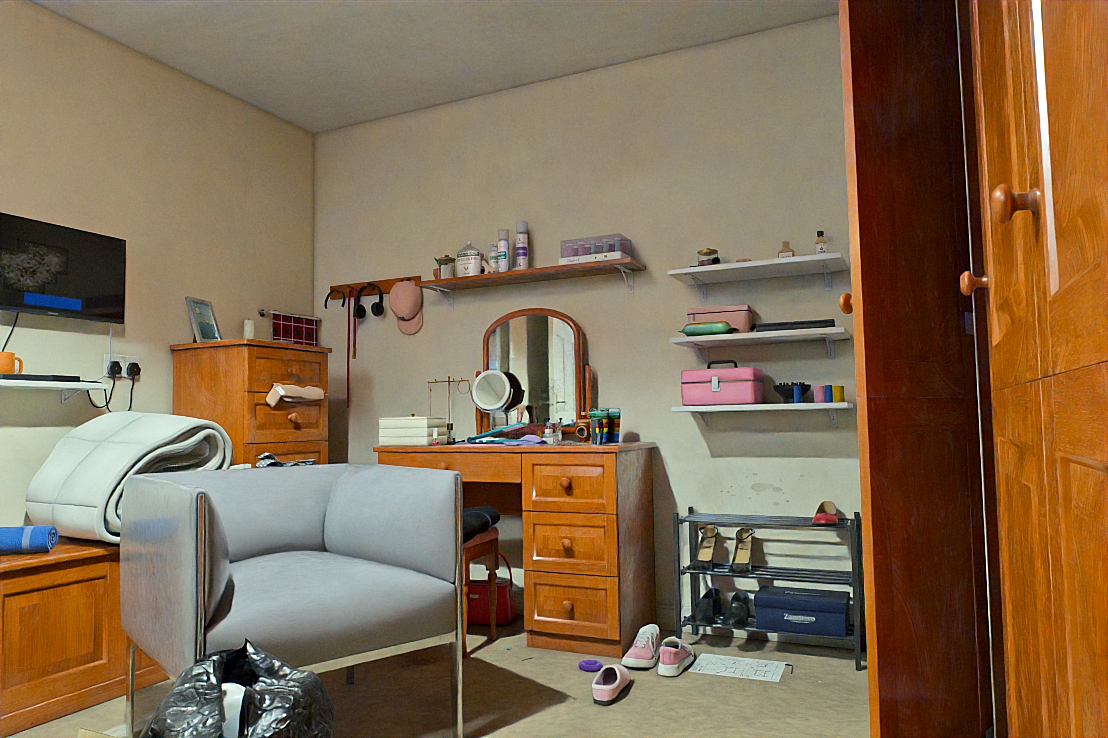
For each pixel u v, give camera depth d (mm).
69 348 2802
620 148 3278
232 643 1645
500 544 3437
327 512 2319
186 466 2786
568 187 3377
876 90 1349
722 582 3003
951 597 1429
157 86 3184
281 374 3152
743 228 3034
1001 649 1517
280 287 3771
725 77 3095
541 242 3421
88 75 2910
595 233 3310
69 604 2284
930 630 1364
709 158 3107
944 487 1437
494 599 2975
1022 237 777
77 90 2869
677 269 2865
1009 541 1011
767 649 2787
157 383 3127
